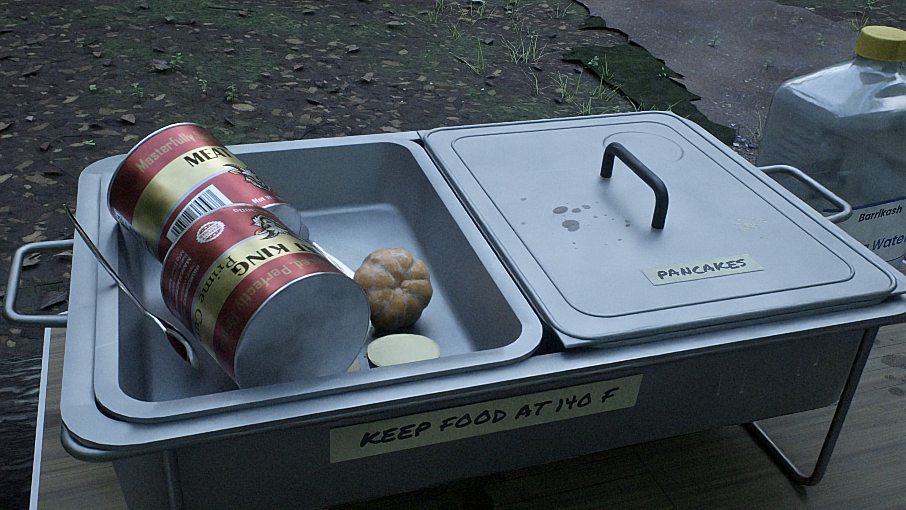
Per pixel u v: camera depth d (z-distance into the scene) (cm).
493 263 62.5
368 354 59.5
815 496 69.9
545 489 68.9
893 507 69.4
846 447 74.9
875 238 92.3
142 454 46.7
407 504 66.8
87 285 58.2
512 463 59.6
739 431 75.9
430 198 73.0
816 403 66.8
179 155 60.6
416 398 50.6
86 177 71.2
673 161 78.4
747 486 70.4
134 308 62.3
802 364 63.3
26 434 139.4
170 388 58.6
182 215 58.8
